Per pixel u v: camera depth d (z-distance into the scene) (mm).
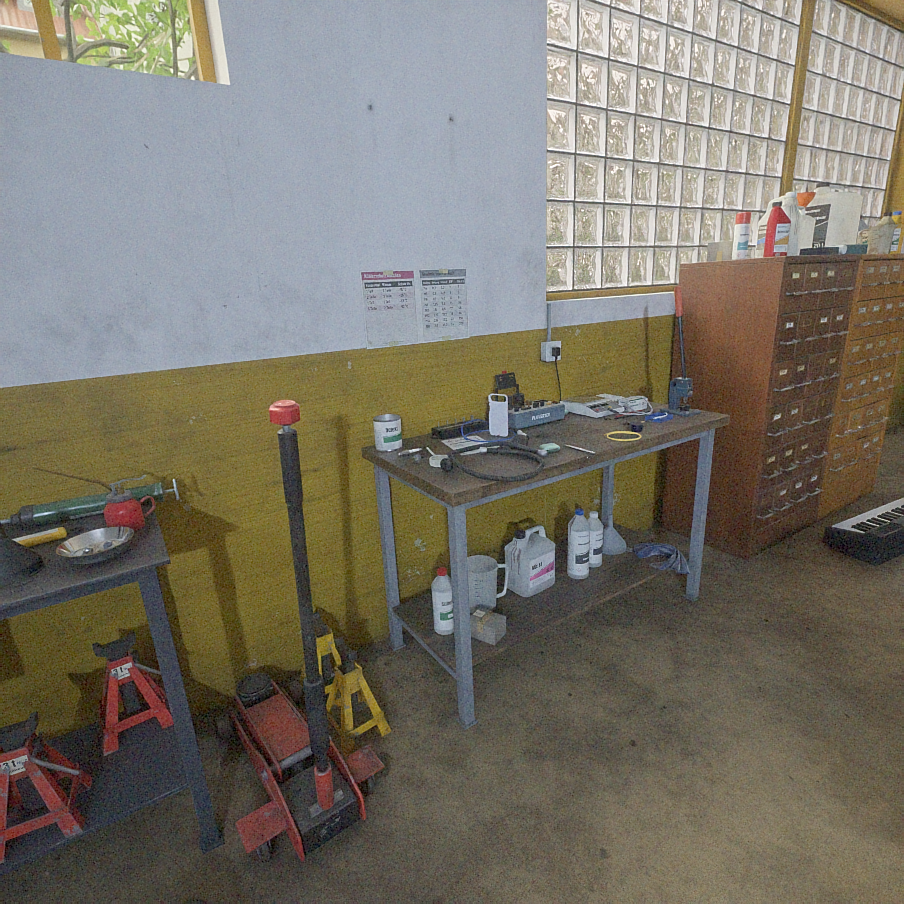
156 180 1498
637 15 2479
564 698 1906
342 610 2142
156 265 1543
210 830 1437
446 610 1935
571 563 2281
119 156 1442
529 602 2139
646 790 1548
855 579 2539
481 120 1996
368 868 1378
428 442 2024
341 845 1439
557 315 2411
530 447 1820
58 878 1393
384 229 1887
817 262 2524
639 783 1571
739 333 2550
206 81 1634
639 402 2342
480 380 2259
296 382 1838
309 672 1219
